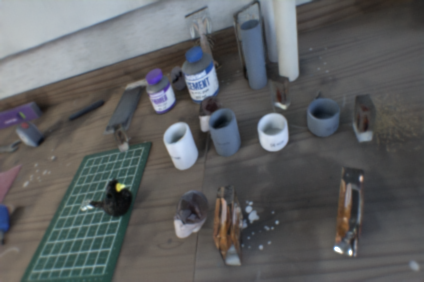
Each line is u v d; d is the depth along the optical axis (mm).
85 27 806
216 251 412
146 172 586
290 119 556
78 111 864
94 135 764
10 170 773
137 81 911
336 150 467
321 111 525
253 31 577
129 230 493
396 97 505
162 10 793
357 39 672
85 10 775
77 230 530
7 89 1011
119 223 508
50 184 670
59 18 795
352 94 547
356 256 347
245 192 469
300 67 669
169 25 818
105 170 632
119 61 898
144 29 832
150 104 782
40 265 500
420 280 309
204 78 655
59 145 789
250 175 490
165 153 610
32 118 976
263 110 602
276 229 405
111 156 662
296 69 630
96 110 866
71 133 815
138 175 583
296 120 548
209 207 471
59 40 875
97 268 456
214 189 495
